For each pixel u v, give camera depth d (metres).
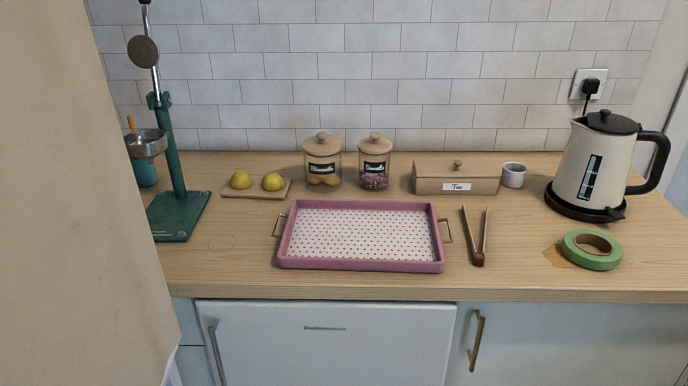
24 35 0.444
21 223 0.447
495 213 1.095
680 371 1.051
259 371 1.040
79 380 0.541
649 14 1.157
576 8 1.156
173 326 0.808
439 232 1.033
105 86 0.586
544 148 1.365
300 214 1.091
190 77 1.285
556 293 0.882
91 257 0.560
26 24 0.446
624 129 0.970
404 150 1.384
